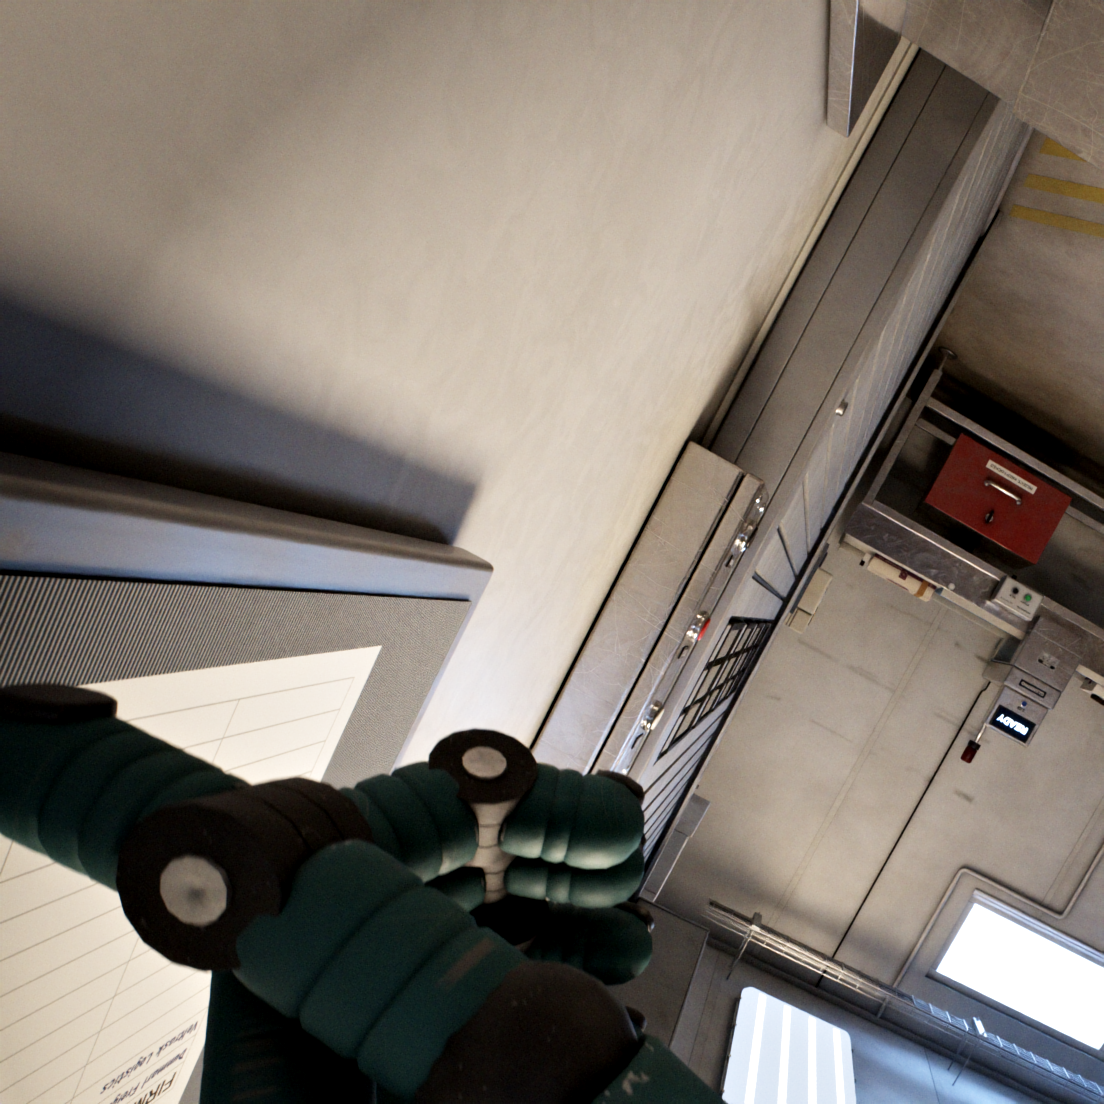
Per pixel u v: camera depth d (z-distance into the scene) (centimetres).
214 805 9.3
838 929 529.3
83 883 25.5
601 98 36.5
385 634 37.0
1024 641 449.2
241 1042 10.3
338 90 23.4
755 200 64.1
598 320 48.5
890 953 534.2
